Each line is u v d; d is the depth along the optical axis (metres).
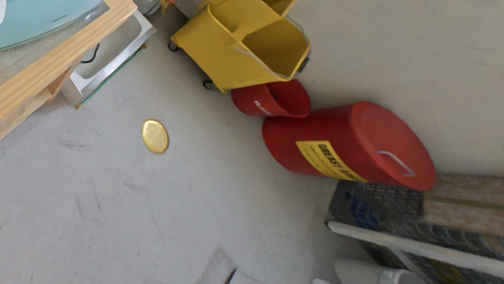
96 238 0.919
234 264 0.917
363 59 0.902
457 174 0.833
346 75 0.965
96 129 1.111
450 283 0.788
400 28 0.794
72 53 0.337
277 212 1.013
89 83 0.952
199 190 1.027
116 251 0.905
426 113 0.830
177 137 1.125
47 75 0.318
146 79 1.253
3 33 0.283
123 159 1.060
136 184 1.017
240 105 1.196
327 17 0.935
